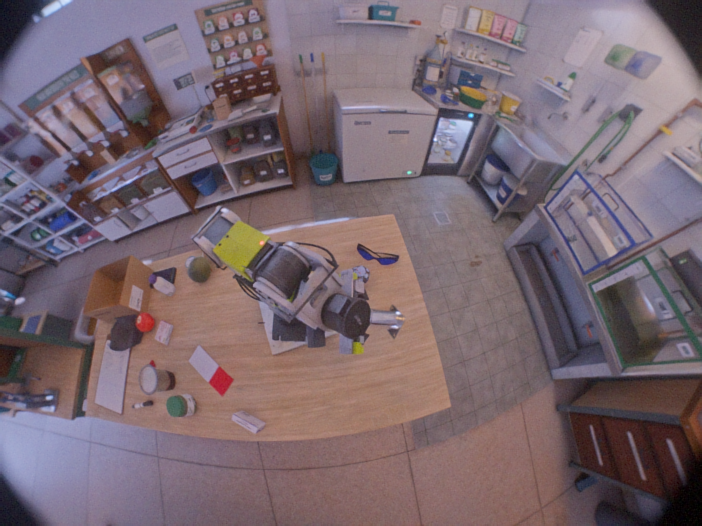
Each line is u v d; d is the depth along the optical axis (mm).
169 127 1252
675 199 469
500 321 1443
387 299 669
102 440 870
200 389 523
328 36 1163
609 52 478
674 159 403
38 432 741
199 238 313
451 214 1941
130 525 594
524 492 773
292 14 945
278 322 610
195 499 798
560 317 1342
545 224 1197
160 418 455
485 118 1513
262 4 825
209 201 1946
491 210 1991
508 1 800
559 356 1213
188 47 933
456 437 1071
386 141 1685
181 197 1725
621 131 634
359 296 458
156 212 1740
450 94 1407
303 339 588
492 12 853
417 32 1155
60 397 421
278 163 1864
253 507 829
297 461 1030
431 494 879
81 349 542
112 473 759
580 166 1052
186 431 449
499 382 1221
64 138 874
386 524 789
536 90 1165
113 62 746
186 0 649
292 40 1143
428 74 1452
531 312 1450
